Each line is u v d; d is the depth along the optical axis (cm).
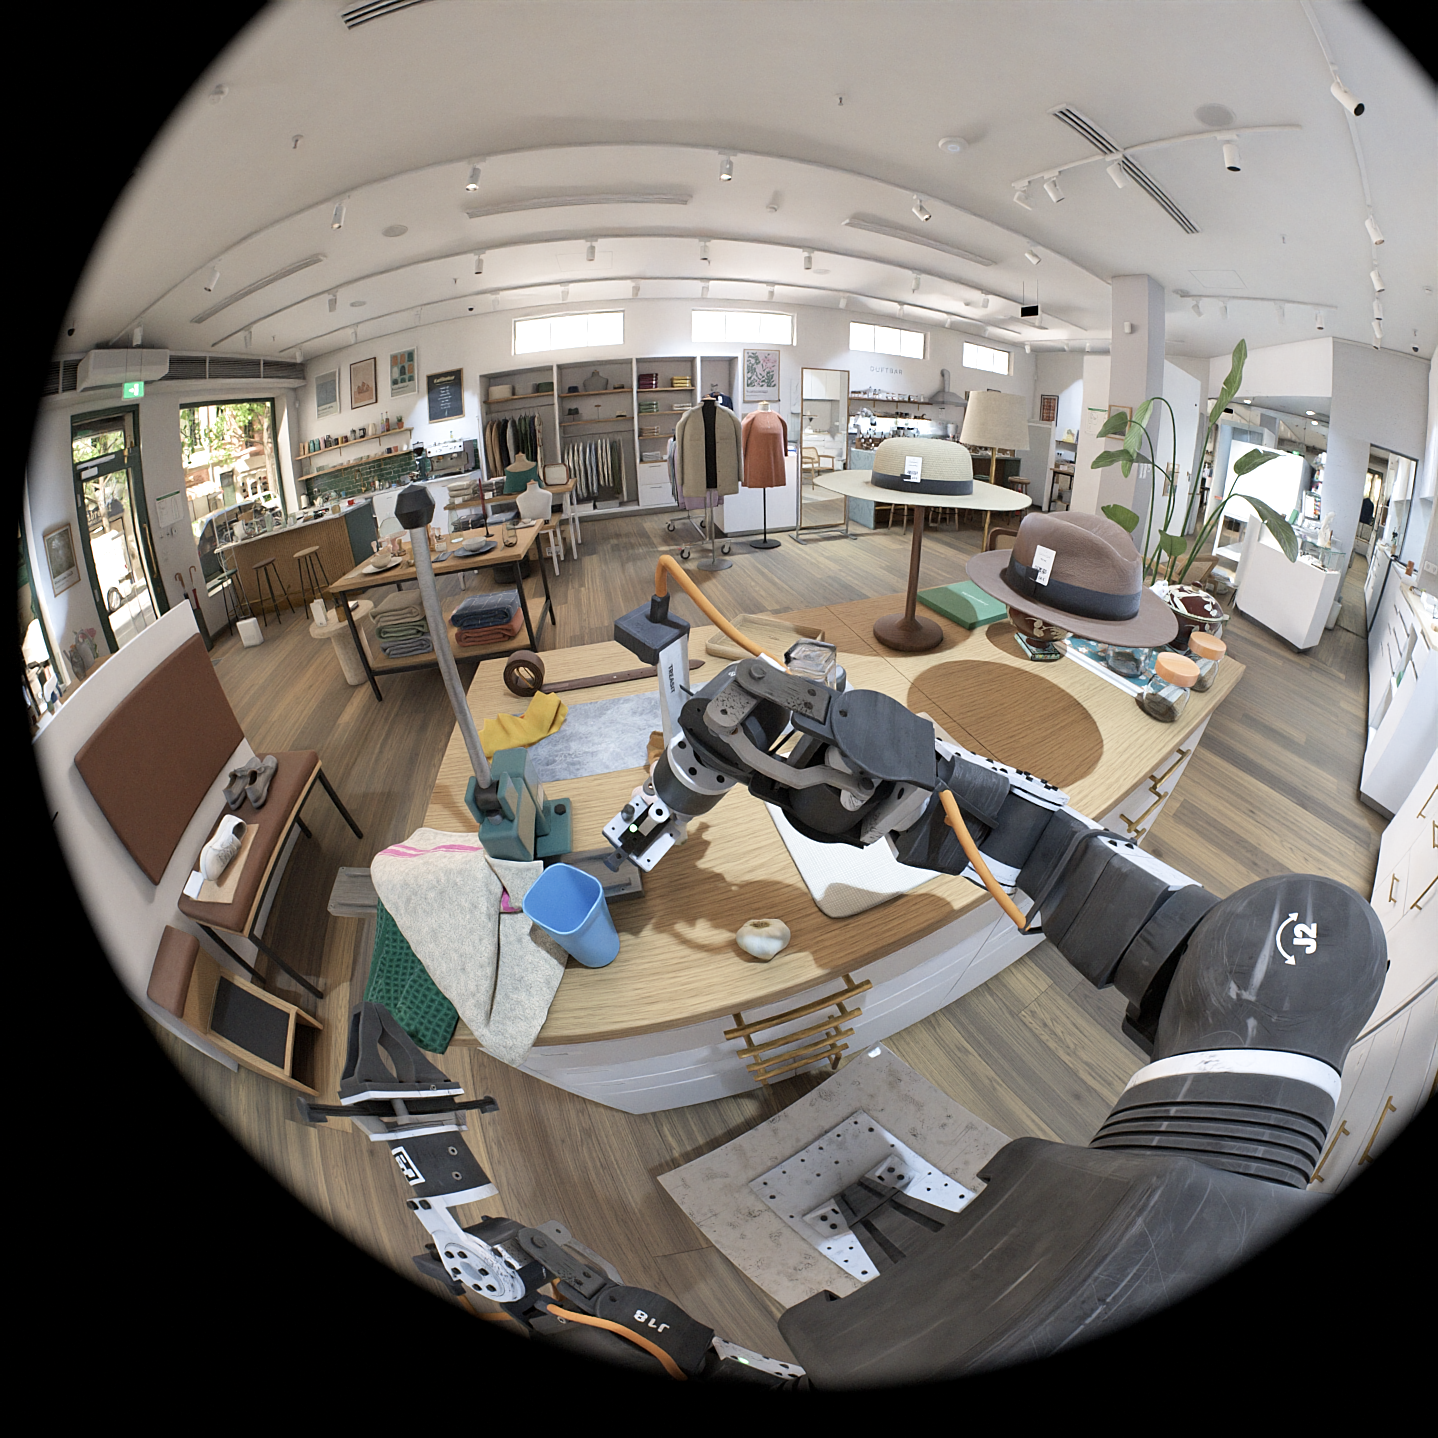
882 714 26.4
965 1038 75.6
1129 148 131.7
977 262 388.2
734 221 317.6
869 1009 54.3
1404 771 74.3
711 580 379.8
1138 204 188.5
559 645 266.3
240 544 217.2
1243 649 258.1
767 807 51.5
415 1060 10.1
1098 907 16.3
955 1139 31.6
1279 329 279.6
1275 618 269.1
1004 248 338.7
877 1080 43.7
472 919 26.1
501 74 78.9
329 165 67.1
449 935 24.0
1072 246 295.7
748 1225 18.0
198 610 157.3
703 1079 46.6
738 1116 56.6
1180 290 307.6
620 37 82.1
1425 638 83.5
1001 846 25.9
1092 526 53.1
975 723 67.1
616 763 56.7
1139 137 119.1
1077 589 47.1
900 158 207.2
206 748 47.6
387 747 154.0
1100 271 334.5
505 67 75.5
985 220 280.8
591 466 577.3
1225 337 389.1
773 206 288.2
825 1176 27.0
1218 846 114.5
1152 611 49.3
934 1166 27.4
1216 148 94.9
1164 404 369.9
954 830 22.8
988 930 59.1
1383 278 84.4
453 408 481.7
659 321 570.7
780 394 687.9
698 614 317.0
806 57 112.8
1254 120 58.8
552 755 56.4
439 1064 44.6
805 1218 19.3
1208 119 77.8
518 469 375.0
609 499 606.0
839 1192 24.1
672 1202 30.9
